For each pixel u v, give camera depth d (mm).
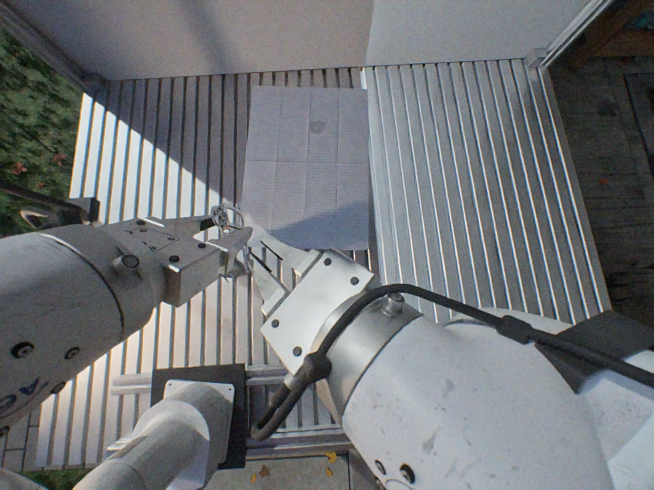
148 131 571
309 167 554
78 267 112
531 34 548
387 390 96
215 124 574
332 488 1095
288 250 209
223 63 571
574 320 494
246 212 535
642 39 1305
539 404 86
